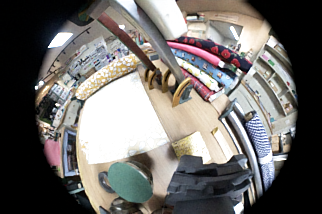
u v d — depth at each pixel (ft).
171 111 0.740
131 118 0.679
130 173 0.184
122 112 0.717
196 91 0.927
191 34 4.636
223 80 0.473
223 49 0.278
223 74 0.448
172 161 0.450
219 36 5.131
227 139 0.508
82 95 0.622
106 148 0.438
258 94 1.119
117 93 0.906
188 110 0.747
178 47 0.739
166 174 0.371
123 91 0.925
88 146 0.359
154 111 0.736
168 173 0.378
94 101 0.820
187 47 0.605
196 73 0.756
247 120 0.372
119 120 0.655
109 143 0.482
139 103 0.794
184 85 0.494
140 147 0.514
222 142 0.486
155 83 1.010
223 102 0.826
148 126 0.639
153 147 0.524
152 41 0.214
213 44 0.328
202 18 1.746
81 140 0.343
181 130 0.621
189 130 0.618
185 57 0.780
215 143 0.511
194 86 0.873
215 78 0.565
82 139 0.371
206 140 0.544
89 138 0.433
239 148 0.387
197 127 0.632
